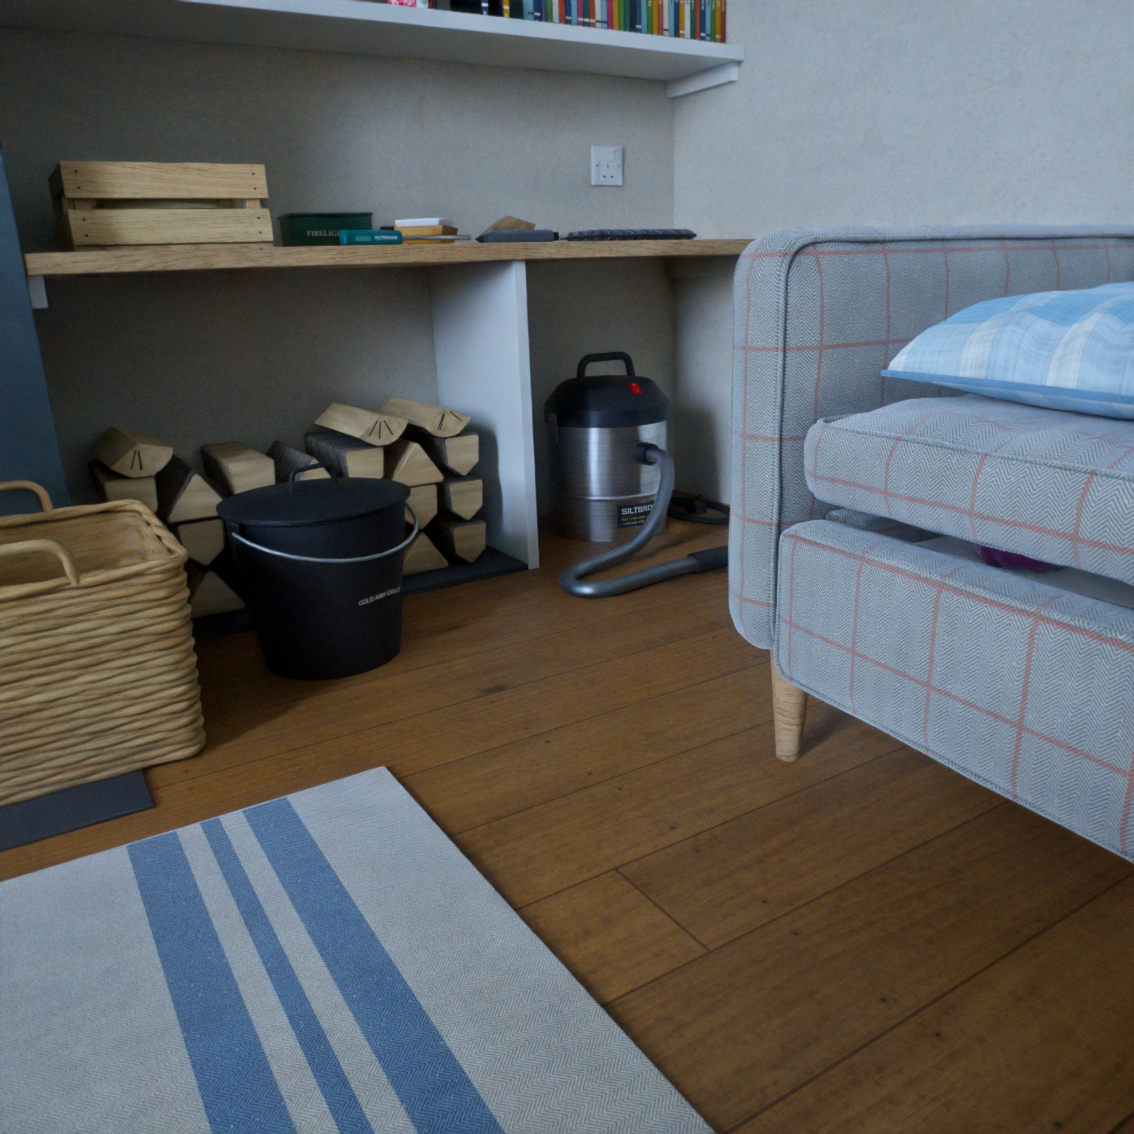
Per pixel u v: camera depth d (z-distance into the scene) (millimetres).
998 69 1536
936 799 1018
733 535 1038
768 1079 673
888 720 856
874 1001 741
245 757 1167
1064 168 1476
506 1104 654
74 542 1375
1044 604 702
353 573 1339
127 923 857
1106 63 1392
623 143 2179
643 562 1891
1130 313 692
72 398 1707
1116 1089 651
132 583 1070
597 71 2066
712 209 2180
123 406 1756
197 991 770
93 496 1765
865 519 940
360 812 1025
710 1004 745
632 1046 700
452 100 1944
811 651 933
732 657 1413
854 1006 737
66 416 1709
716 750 1141
